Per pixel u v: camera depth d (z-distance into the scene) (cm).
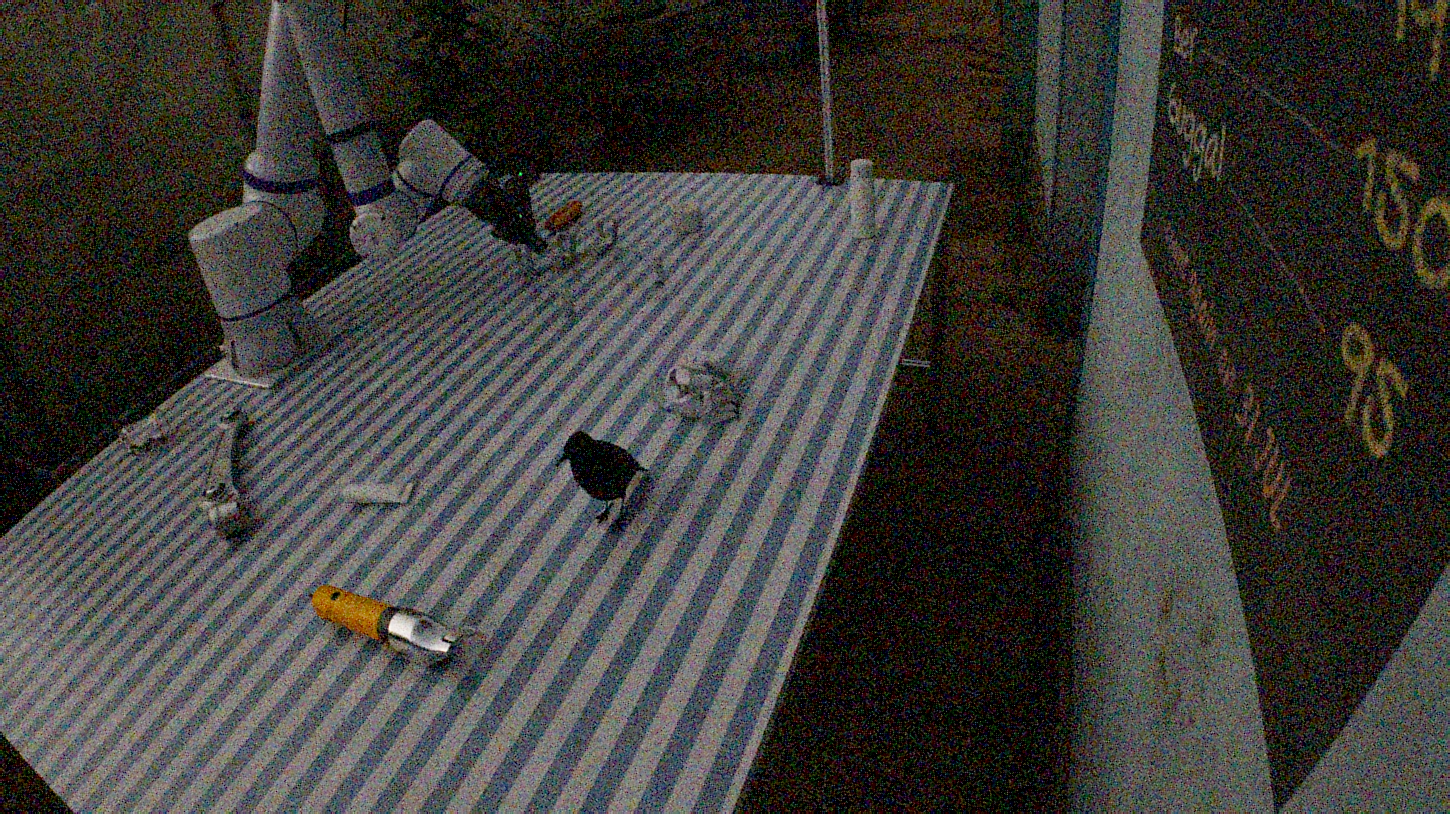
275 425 120.3
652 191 196.3
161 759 66.4
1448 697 20.5
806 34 736.0
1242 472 49.0
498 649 78.7
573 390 120.0
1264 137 46.7
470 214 198.4
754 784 137.4
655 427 109.8
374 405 122.3
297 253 144.3
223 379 135.4
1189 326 67.0
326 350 141.3
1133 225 98.8
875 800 132.1
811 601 80.9
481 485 102.3
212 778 64.9
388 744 69.0
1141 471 83.3
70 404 209.6
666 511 94.9
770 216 173.4
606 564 88.2
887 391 111.8
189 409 128.3
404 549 92.7
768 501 94.7
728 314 135.8
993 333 264.6
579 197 198.8
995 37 805.6
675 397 112.8
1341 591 31.4
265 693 74.3
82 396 214.1
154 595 87.5
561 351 130.7
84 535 99.0
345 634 81.3
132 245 227.6
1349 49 31.9
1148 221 88.2
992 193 378.9
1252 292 49.5
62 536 99.0
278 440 116.3
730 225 171.0
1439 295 24.5
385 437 114.1
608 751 67.6
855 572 180.3
